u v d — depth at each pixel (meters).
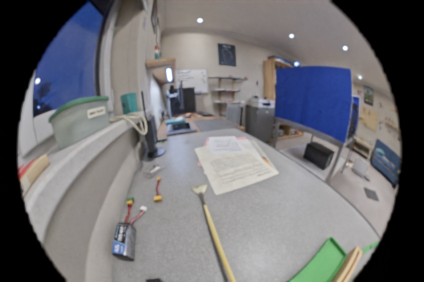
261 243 0.152
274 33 1.206
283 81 1.067
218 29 1.381
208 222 0.194
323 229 0.127
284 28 0.932
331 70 0.446
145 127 0.349
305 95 0.848
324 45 0.790
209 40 1.539
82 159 0.089
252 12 0.759
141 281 0.082
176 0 0.517
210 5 0.694
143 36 0.428
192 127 0.878
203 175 0.348
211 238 0.174
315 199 0.205
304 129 0.996
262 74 2.098
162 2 0.490
